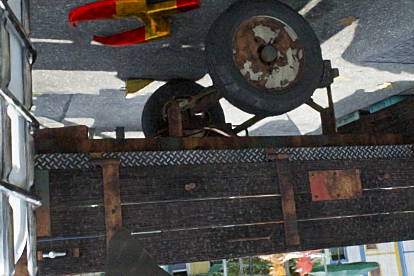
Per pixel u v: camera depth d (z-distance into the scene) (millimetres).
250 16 2476
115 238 129
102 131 4922
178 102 3656
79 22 2628
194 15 2671
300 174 2193
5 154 1228
